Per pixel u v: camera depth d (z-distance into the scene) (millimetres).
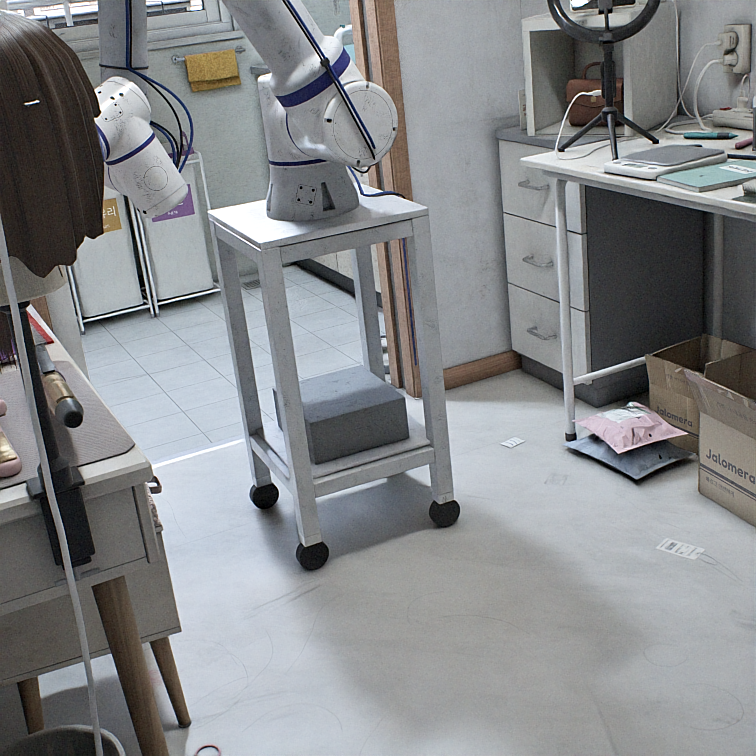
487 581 2252
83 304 4136
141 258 4153
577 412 2990
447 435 2393
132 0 1916
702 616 2061
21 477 1200
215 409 3291
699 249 2997
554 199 2871
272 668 2053
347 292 4282
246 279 4618
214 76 4313
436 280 3121
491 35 2974
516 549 2357
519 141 2941
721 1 2738
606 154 2552
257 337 3884
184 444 3072
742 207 1996
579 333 2927
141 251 4146
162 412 3314
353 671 2018
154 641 1857
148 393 3478
